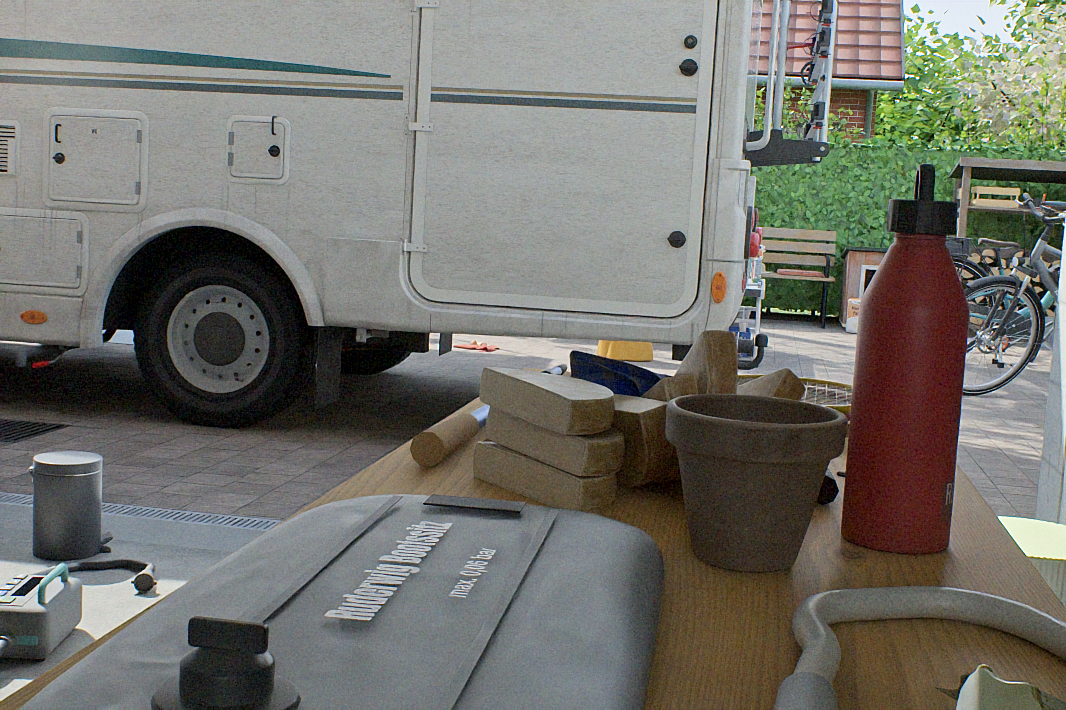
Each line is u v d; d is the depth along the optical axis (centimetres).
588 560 71.6
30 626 265.4
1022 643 71.3
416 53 489.1
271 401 528.4
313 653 54.6
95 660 54.2
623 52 476.1
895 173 1212.1
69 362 696.2
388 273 497.8
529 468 99.9
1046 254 1179.0
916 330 87.0
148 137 510.9
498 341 915.2
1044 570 253.2
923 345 87.1
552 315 489.7
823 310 1168.4
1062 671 67.1
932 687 63.9
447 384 693.8
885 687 63.5
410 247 496.3
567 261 487.6
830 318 1262.3
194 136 507.8
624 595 66.9
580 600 64.5
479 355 828.7
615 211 482.6
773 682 63.4
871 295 89.3
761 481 80.0
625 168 480.3
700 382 102.6
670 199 478.7
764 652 67.7
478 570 66.6
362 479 103.3
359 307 501.2
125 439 500.9
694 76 472.6
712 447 79.7
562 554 72.0
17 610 265.7
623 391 112.0
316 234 503.4
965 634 72.4
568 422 94.6
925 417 87.6
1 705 55.8
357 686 51.3
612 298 486.1
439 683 52.0
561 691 52.3
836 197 1220.2
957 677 65.5
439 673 53.1
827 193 1222.2
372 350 707.0
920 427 87.7
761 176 1228.4
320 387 516.4
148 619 59.6
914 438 87.8
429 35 487.4
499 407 103.5
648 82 475.7
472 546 72.1
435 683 52.0
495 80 485.2
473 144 489.1
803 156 543.8
